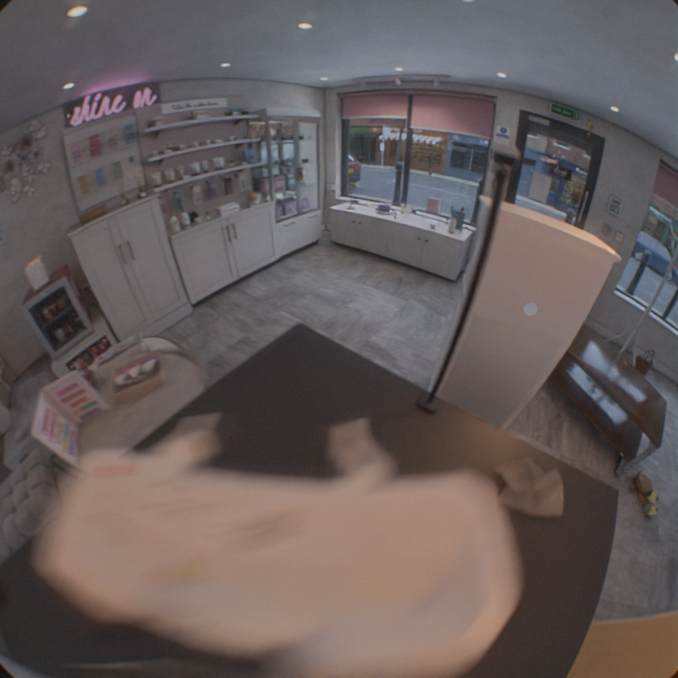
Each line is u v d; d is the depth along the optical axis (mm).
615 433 1069
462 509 79
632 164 1031
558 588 264
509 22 445
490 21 502
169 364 1097
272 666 207
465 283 1092
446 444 609
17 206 723
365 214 2903
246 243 2521
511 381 1066
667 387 1418
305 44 1110
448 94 1887
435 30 767
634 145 900
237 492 87
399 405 707
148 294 1853
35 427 470
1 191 530
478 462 562
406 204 2926
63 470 817
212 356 1877
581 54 390
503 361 1023
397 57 1328
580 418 1380
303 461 581
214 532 70
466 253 2789
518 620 238
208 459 563
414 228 2652
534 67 812
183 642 207
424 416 677
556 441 1280
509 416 1203
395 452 600
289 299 2465
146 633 191
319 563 65
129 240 1516
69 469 982
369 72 1810
